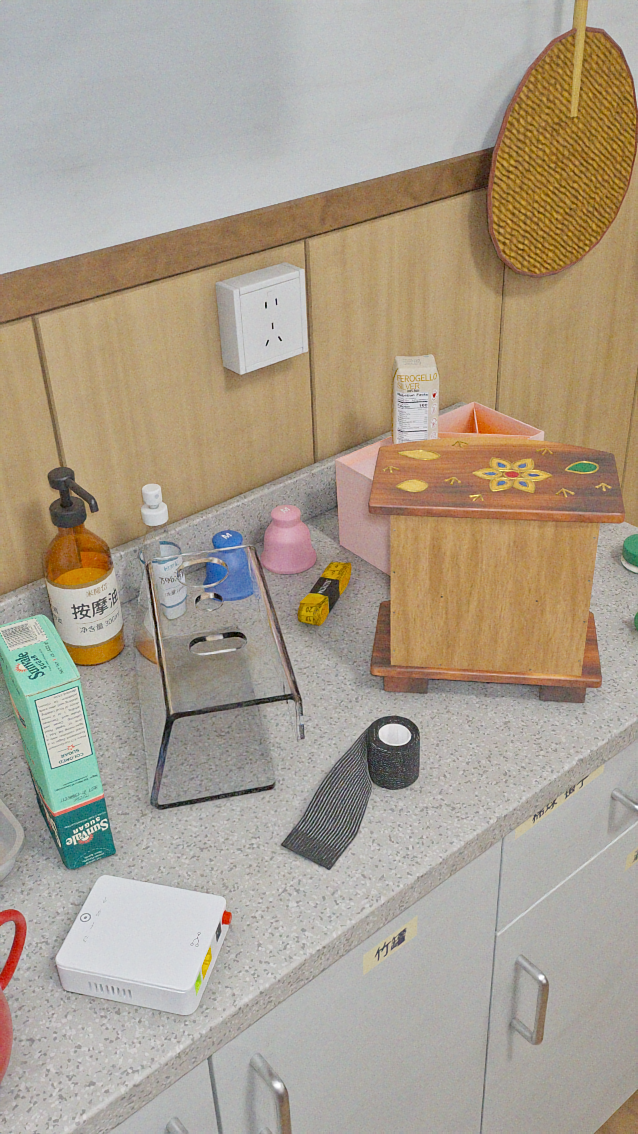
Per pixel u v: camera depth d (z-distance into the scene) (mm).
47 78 866
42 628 787
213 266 1035
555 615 905
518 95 1144
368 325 1195
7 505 996
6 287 907
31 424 977
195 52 937
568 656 927
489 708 959
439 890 872
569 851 1004
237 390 1114
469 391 1354
